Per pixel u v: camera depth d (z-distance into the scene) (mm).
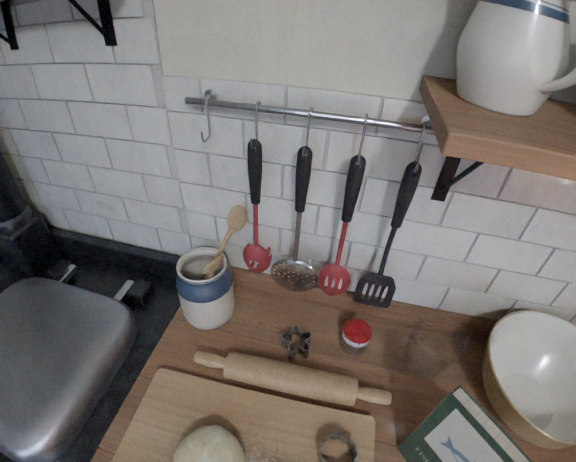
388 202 592
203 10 475
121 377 649
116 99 598
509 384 640
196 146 622
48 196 834
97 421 576
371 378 664
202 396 604
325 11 438
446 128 295
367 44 452
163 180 695
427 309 732
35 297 705
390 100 483
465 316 718
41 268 864
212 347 710
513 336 663
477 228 577
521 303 657
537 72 289
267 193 648
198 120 586
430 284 689
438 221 589
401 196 508
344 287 656
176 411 579
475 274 641
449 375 668
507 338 662
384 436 573
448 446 427
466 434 389
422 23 416
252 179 557
